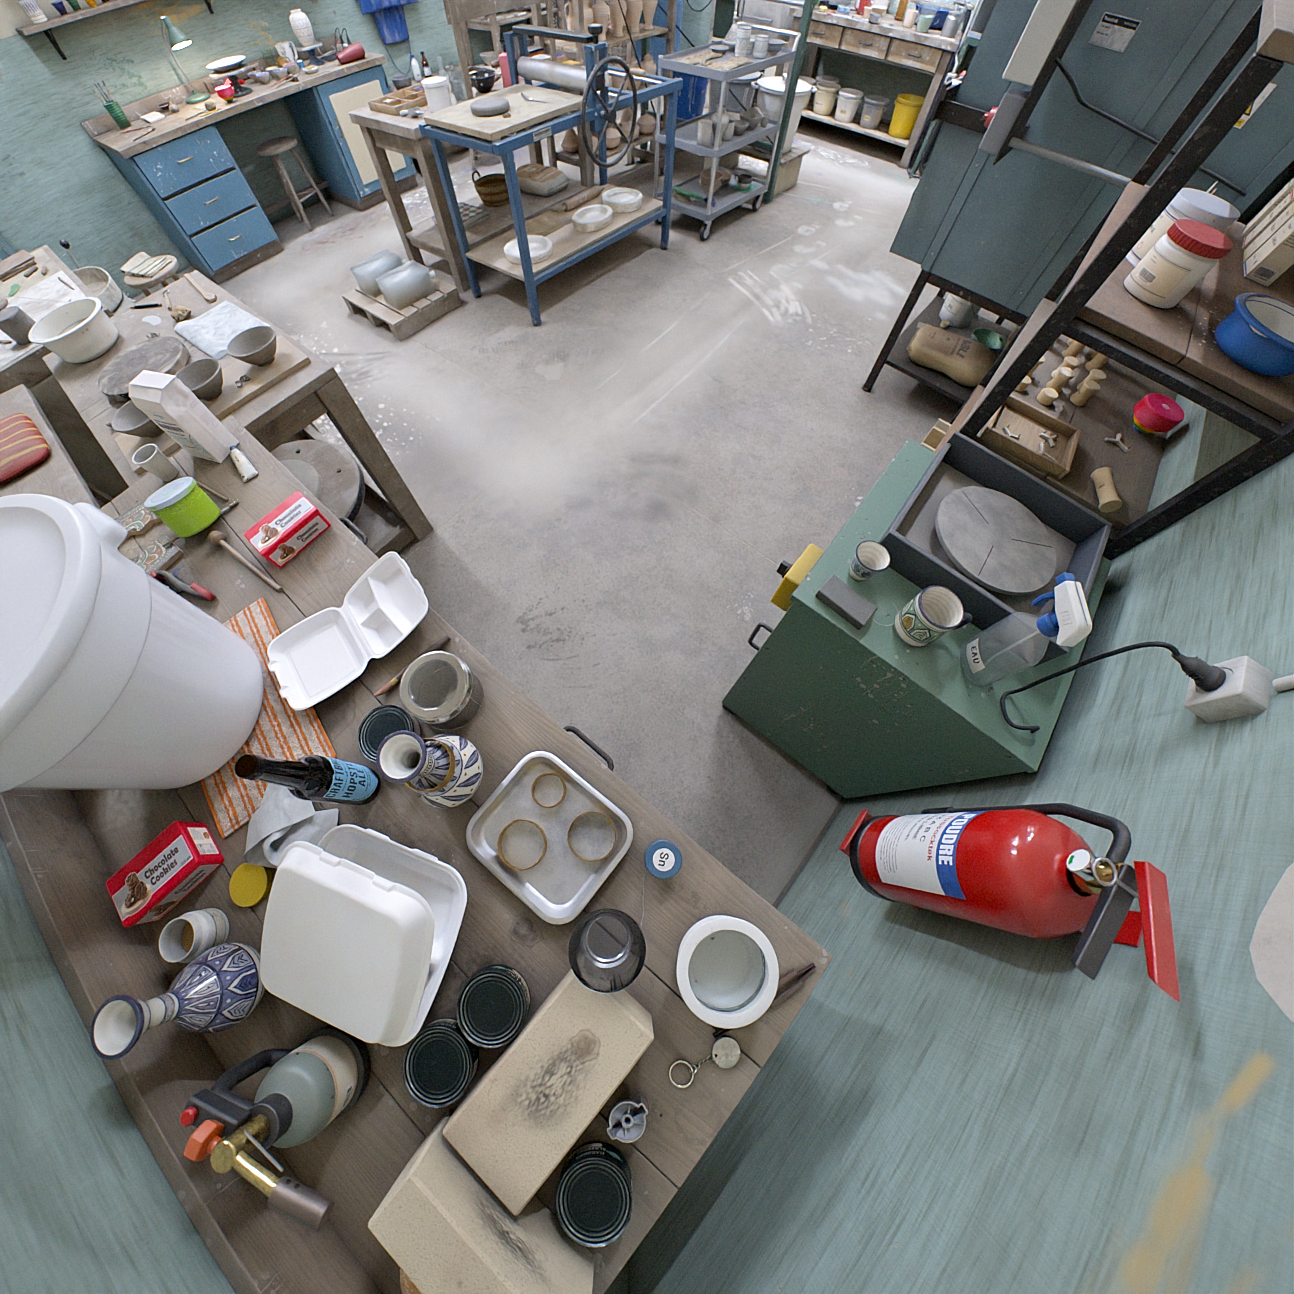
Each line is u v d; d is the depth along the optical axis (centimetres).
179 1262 31.3
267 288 267.8
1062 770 64.2
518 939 53.7
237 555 75.5
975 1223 33.5
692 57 214.4
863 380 220.3
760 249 275.4
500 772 62.1
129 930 51.2
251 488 83.9
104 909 50.7
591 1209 40.3
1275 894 31.2
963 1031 49.0
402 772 46.1
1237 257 76.1
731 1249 51.9
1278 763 37.1
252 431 105.7
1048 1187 31.3
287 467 171.6
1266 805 35.9
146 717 44.7
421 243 248.0
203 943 49.2
